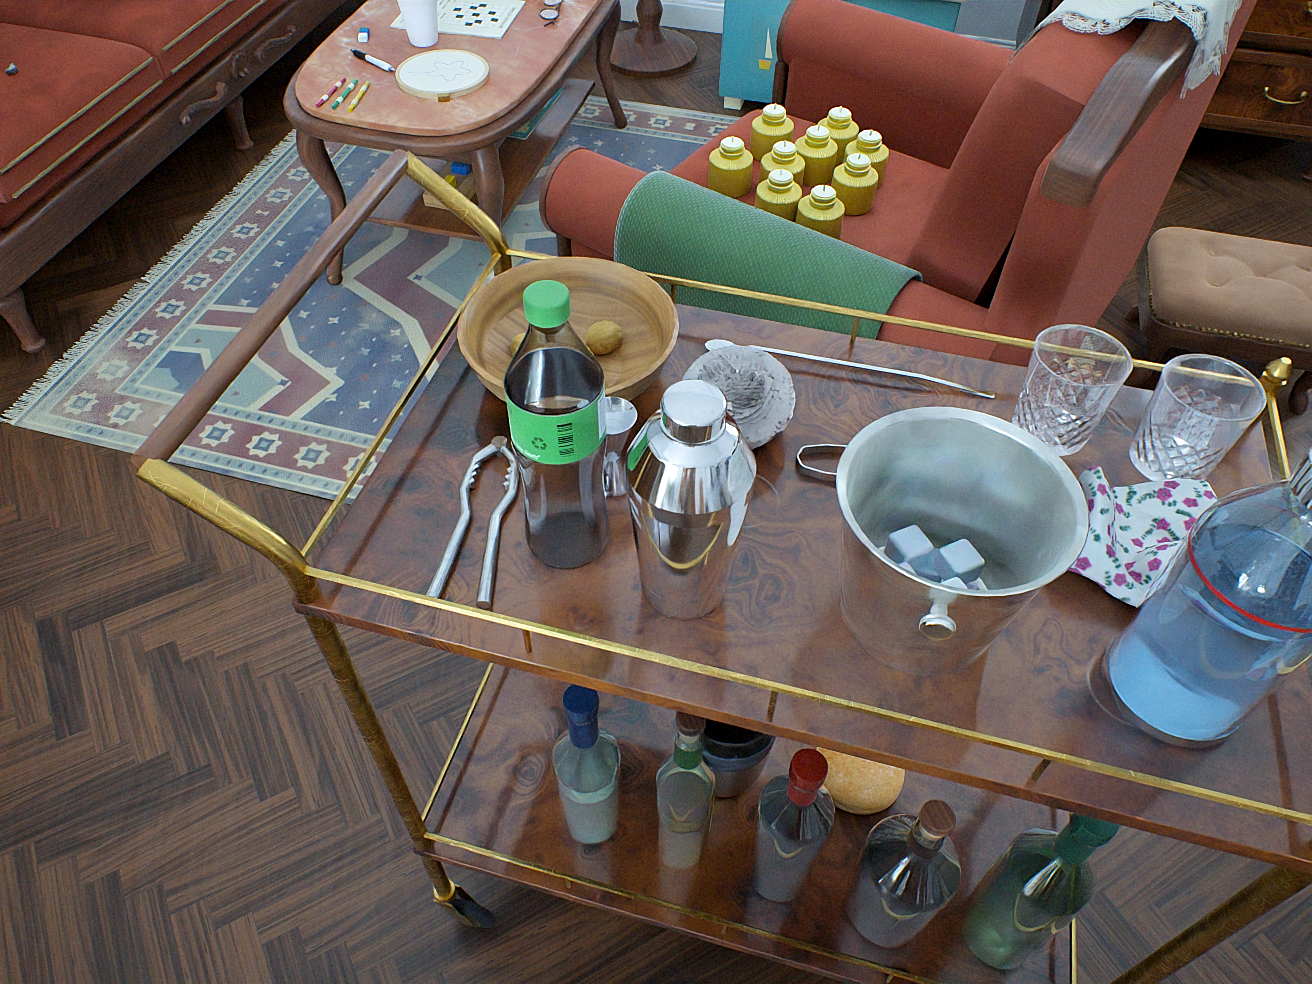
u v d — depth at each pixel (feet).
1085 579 2.469
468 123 6.003
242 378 6.643
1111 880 4.488
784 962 3.451
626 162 8.474
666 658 2.171
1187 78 3.808
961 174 3.978
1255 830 2.047
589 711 3.022
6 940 4.289
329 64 6.486
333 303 7.179
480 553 2.511
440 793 3.824
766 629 2.365
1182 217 8.007
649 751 3.945
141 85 7.002
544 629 2.219
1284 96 7.786
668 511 2.004
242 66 8.007
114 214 7.943
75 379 6.627
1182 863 4.541
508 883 4.463
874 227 5.367
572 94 8.240
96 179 6.827
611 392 2.614
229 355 2.374
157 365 6.724
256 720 4.991
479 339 2.873
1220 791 2.102
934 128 5.892
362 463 2.551
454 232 6.927
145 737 4.926
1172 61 3.533
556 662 2.302
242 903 4.398
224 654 5.245
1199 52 3.968
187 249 7.605
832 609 2.405
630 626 2.369
